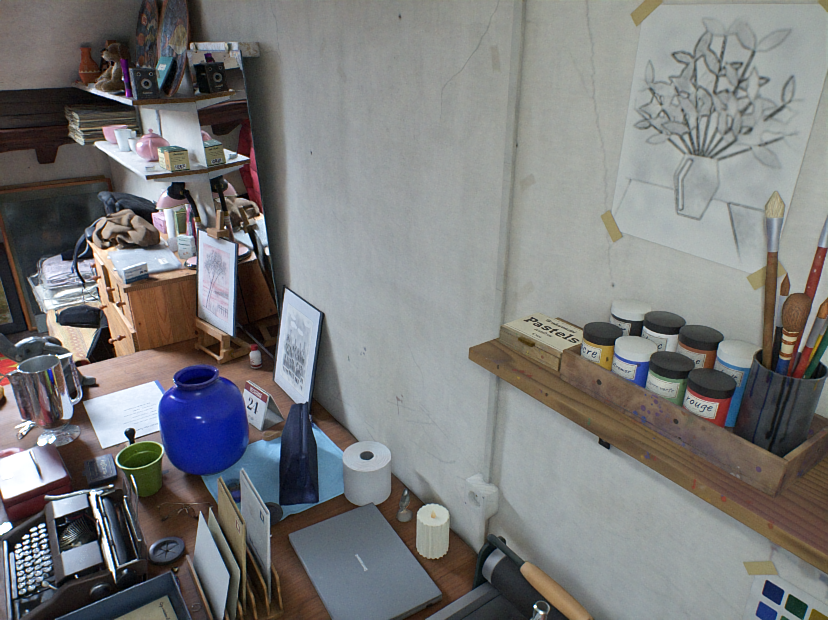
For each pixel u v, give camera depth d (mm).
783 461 595
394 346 1512
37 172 3996
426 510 1393
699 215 775
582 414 754
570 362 808
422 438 1506
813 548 550
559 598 965
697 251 790
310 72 1532
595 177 896
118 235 2556
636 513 986
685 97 753
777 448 631
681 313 833
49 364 1760
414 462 1571
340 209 1573
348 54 1367
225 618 1177
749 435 647
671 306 843
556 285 1013
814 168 654
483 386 1248
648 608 1013
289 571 1348
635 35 789
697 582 916
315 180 1652
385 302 1496
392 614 1221
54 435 1790
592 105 870
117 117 3070
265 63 1738
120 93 2335
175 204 2371
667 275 836
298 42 1546
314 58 1498
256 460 1708
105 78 2485
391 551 1375
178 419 1525
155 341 2369
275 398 2011
